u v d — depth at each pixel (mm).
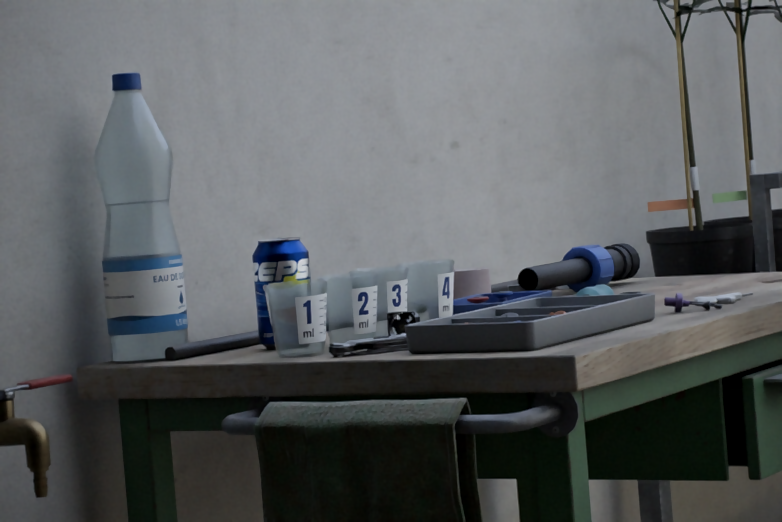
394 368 2328
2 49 2488
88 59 2613
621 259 3149
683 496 3949
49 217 2542
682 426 2671
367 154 3117
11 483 2471
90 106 2612
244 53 2877
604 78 3754
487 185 3401
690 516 3970
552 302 2609
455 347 2338
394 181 3174
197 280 2772
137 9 2694
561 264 3018
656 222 3903
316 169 3007
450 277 2657
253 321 2869
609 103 3766
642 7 3890
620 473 2717
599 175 3724
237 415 2390
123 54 2668
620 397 2374
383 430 2243
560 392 2264
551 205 3575
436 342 2348
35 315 2515
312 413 2301
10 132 2493
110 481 2614
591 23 3721
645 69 3891
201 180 2788
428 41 3270
